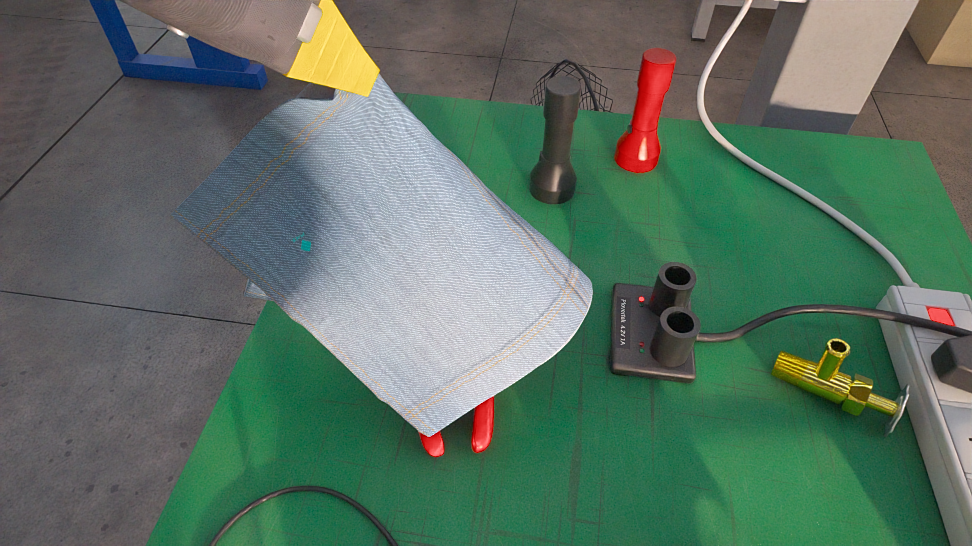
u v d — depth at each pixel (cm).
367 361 39.9
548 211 58.1
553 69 131.3
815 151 64.3
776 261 54.2
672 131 66.4
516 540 38.6
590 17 249.0
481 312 37.1
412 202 32.9
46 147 191.6
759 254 54.7
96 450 127.1
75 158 188.3
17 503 119.9
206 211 33.4
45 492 121.3
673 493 40.6
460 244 34.7
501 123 67.1
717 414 44.4
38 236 166.7
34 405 133.7
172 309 151.0
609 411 44.5
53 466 124.8
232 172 31.7
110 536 116.0
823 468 41.8
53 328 147.0
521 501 40.2
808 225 57.2
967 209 176.9
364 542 38.4
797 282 52.6
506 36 238.6
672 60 54.3
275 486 40.7
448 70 222.4
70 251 163.2
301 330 48.9
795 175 61.8
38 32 237.4
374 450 42.4
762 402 45.1
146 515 118.6
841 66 66.2
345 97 28.4
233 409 44.3
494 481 41.1
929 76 222.6
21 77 217.0
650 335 47.4
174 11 15.4
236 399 44.9
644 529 39.1
